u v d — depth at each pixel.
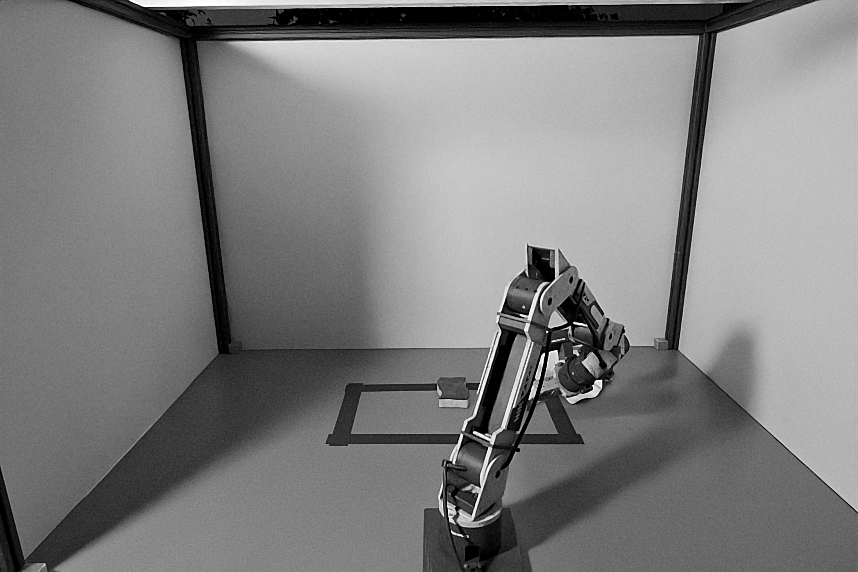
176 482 1.003
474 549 0.815
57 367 0.899
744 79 1.222
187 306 1.377
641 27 1.340
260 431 1.168
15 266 0.811
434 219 1.494
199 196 1.450
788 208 1.075
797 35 1.044
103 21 1.034
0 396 0.780
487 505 0.789
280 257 1.525
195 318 1.422
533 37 1.368
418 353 1.562
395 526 0.886
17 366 0.813
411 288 1.548
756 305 1.185
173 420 1.216
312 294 1.554
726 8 7.010
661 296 1.552
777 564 0.801
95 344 1.001
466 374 1.426
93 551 0.840
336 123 1.426
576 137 1.434
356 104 1.413
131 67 1.129
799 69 1.039
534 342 0.813
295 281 1.544
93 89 1.002
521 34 1.339
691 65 1.385
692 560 0.810
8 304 0.797
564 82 1.397
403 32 1.338
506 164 1.454
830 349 0.965
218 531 0.879
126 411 1.100
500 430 0.791
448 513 0.791
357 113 1.419
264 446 1.113
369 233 1.506
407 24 1.334
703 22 1.330
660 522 0.888
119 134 1.084
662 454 1.071
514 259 1.524
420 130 1.430
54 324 0.893
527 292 0.809
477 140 1.437
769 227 1.136
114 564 0.815
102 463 1.019
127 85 1.114
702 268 1.421
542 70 1.389
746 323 1.223
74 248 0.945
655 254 1.519
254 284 1.547
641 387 1.345
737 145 1.253
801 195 1.037
